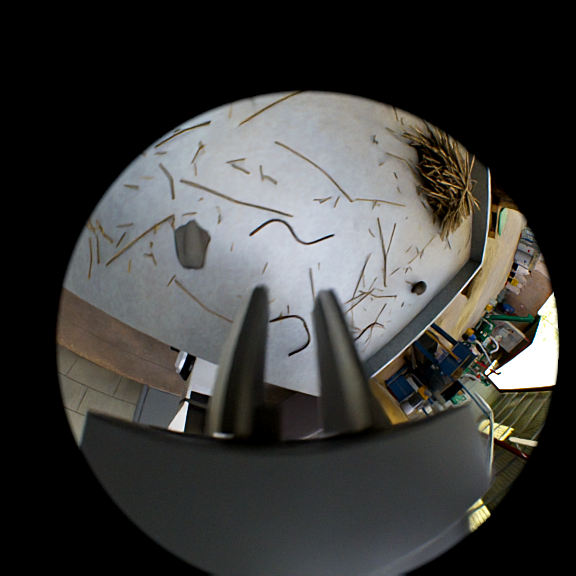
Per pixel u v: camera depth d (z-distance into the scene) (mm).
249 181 96
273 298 197
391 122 61
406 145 84
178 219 93
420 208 159
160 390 1125
